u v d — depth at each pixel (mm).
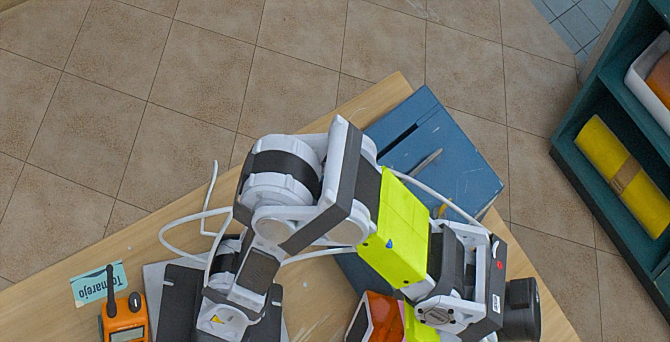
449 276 605
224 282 766
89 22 2503
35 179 2124
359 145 611
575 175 1986
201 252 988
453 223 645
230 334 815
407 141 976
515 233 1928
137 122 2241
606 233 1892
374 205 600
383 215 598
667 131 1623
